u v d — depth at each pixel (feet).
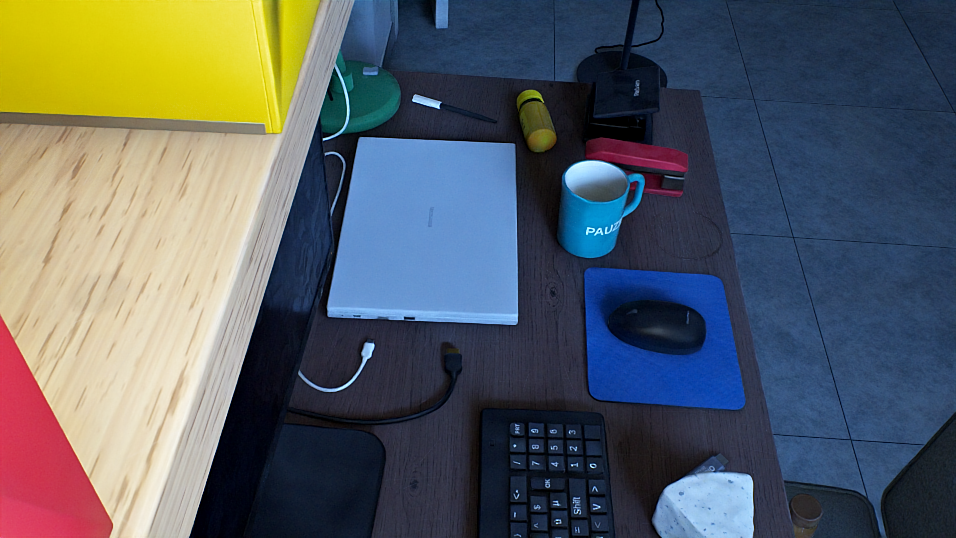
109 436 0.545
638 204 3.648
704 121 4.273
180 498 0.558
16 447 0.389
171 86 0.728
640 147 3.801
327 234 2.888
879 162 8.042
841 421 6.008
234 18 0.681
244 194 0.707
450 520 2.743
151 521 0.511
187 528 0.575
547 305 3.391
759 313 6.679
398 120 4.187
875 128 8.411
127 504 0.513
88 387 0.570
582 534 2.652
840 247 7.226
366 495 2.746
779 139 8.232
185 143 0.750
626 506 2.800
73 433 0.545
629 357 3.209
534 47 9.197
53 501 0.426
